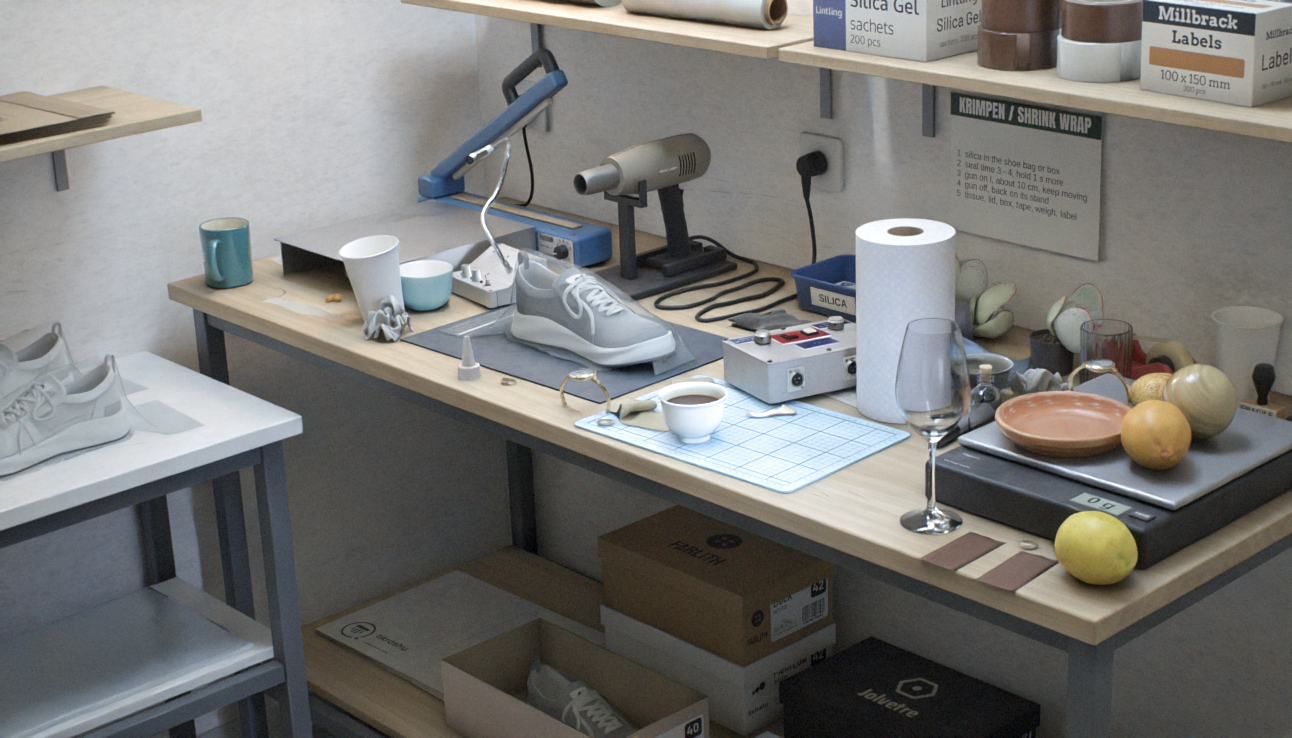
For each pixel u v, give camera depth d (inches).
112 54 127.07
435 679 133.62
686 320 118.99
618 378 109.61
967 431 100.69
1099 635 81.17
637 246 134.13
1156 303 108.72
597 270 129.28
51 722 116.75
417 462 150.73
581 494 150.18
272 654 125.67
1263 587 108.05
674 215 126.61
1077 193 110.39
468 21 145.44
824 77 121.78
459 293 125.00
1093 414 94.52
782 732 126.12
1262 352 101.10
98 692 119.91
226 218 130.12
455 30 144.83
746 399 105.78
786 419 102.83
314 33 136.88
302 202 139.08
